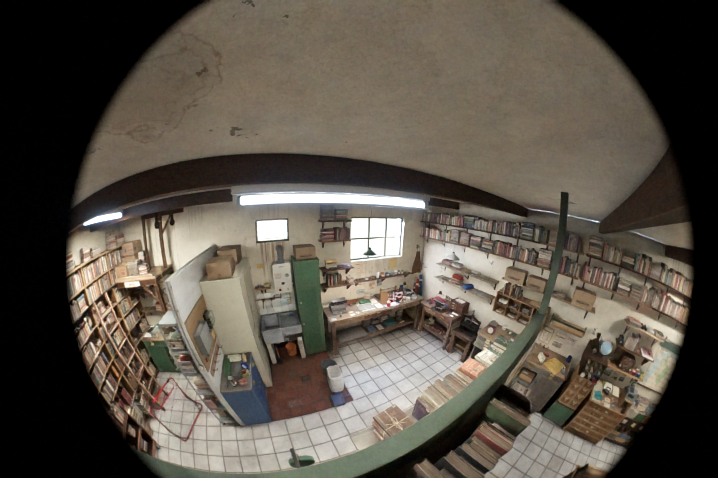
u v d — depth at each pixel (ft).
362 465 1.028
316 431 6.159
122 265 3.346
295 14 0.263
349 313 12.006
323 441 5.683
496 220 10.423
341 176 3.225
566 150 1.187
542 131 1.083
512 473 2.929
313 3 0.219
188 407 4.355
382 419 2.341
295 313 11.525
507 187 4.225
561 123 0.807
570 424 3.554
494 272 10.901
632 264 3.032
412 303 14.375
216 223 8.068
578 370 4.627
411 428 1.470
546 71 0.393
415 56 0.655
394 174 3.769
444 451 1.570
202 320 5.130
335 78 0.896
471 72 0.698
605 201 2.036
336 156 3.064
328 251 12.183
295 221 10.610
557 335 7.053
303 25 0.356
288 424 6.176
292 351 11.031
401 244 15.312
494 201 6.147
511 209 7.159
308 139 2.118
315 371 10.144
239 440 4.276
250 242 9.445
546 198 4.225
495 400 1.610
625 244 3.585
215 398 4.920
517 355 2.416
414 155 2.850
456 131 1.685
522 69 0.488
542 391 5.963
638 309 2.628
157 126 0.559
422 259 16.774
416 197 4.293
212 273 5.949
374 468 1.002
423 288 16.971
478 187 5.165
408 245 15.552
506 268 9.445
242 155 2.239
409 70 0.803
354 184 3.396
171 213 5.759
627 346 2.633
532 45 0.267
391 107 1.345
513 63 0.475
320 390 8.760
